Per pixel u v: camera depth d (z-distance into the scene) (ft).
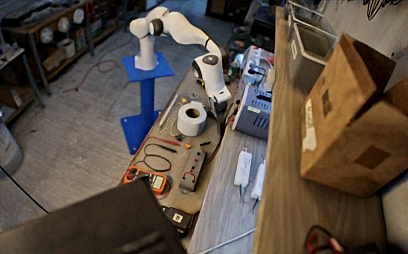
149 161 3.550
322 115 1.266
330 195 1.254
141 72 5.071
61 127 6.621
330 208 1.192
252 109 2.617
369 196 1.300
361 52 1.314
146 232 0.962
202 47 11.568
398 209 1.107
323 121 1.225
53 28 6.272
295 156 1.408
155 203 1.064
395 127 0.796
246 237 2.074
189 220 2.636
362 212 1.206
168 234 0.977
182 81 5.049
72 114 7.061
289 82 1.996
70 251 0.815
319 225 1.109
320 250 0.975
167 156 3.680
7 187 4.861
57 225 0.871
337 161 1.116
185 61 10.340
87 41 9.287
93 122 7.029
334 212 1.178
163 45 11.024
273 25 6.986
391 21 1.580
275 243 1.011
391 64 1.279
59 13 6.178
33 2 6.093
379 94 1.410
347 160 1.086
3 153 4.592
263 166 2.561
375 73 1.347
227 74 5.808
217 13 14.873
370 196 1.302
